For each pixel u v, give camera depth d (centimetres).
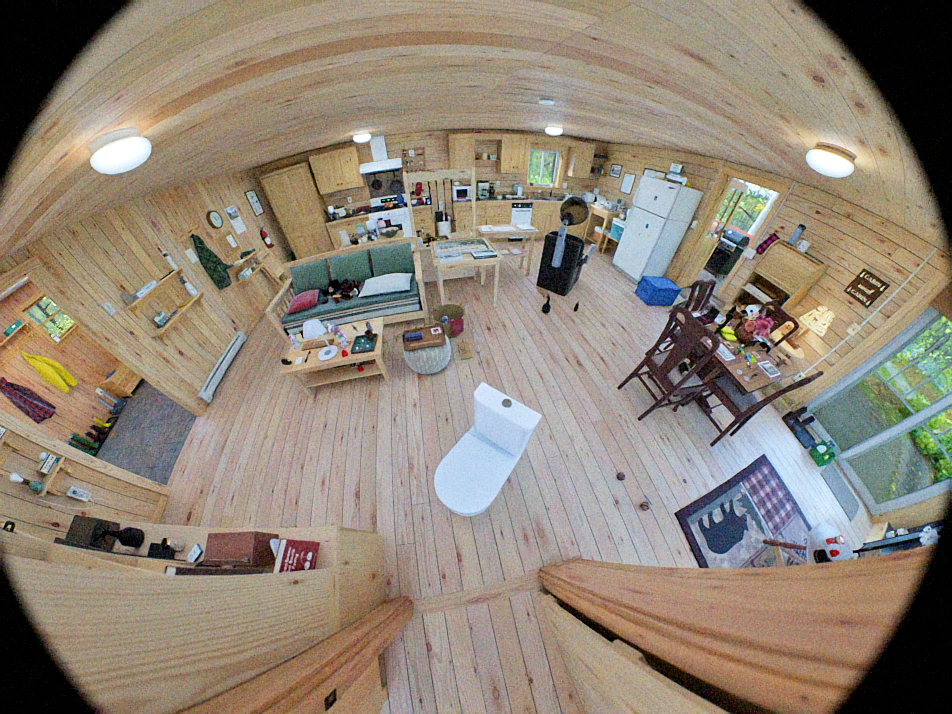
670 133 146.1
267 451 171.9
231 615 30.1
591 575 79.1
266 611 39.2
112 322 104.3
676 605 31.3
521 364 230.6
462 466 122.9
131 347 121.9
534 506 145.0
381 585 110.0
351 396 210.7
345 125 171.0
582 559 112.7
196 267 195.7
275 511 139.8
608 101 104.2
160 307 152.0
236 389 220.0
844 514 86.5
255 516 135.5
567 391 206.9
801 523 97.3
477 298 313.1
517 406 106.6
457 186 378.7
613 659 38.3
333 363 182.9
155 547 66.0
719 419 174.3
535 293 319.9
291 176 287.9
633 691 29.7
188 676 15.5
